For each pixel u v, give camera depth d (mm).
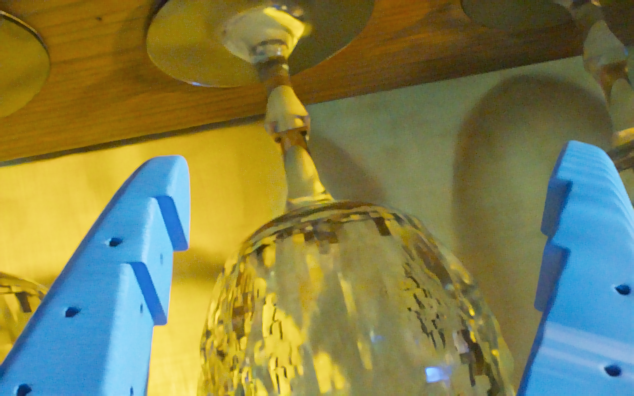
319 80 367
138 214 120
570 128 420
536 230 402
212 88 354
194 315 379
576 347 104
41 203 391
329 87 374
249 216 395
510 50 381
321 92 376
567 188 119
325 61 355
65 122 351
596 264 111
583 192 118
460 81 425
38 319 111
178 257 387
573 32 380
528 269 396
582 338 105
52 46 307
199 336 376
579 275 110
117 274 114
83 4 292
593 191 118
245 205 397
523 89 426
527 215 404
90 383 106
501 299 390
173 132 407
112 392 106
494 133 417
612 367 104
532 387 102
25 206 390
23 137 353
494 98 423
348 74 368
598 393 101
